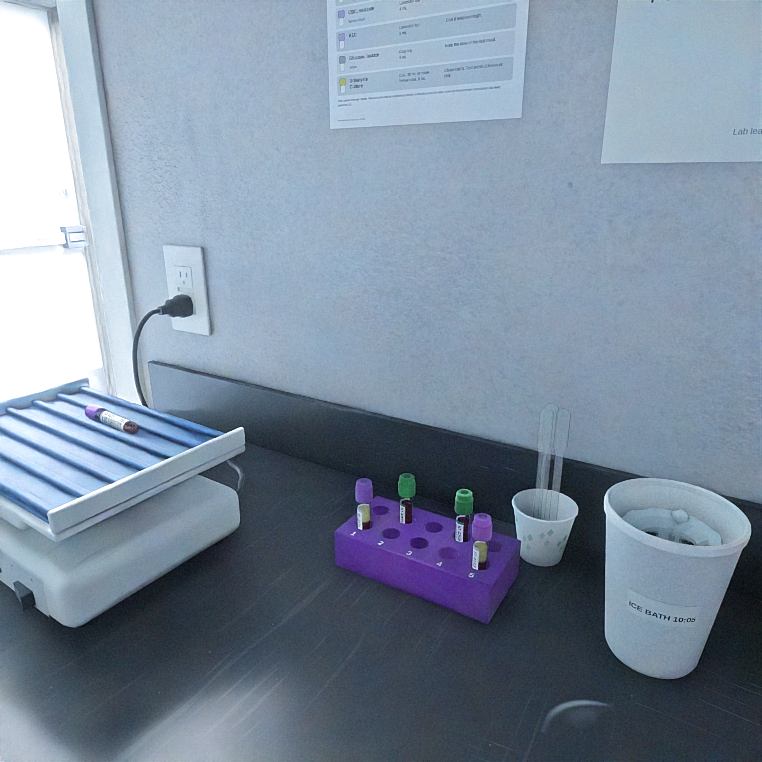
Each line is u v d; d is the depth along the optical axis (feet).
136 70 2.529
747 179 1.483
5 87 8.673
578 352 1.836
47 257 9.619
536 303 1.865
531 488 2.005
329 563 1.885
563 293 1.811
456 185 1.900
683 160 1.542
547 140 1.713
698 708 1.361
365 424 2.324
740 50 1.416
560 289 1.812
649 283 1.672
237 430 1.856
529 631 1.598
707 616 1.362
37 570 1.567
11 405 2.126
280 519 2.131
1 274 9.069
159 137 2.565
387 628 1.610
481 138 1.815
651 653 1.416
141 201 2.745
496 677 1.450
